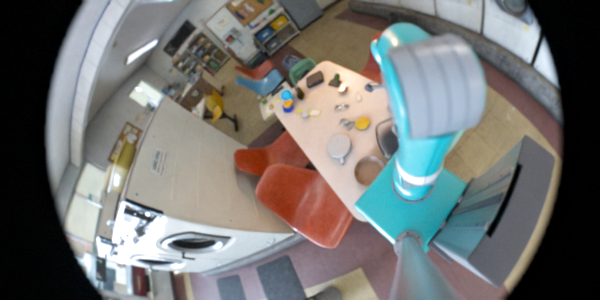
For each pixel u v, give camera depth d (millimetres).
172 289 1884
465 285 546
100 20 716
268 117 1880
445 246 227
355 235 1251
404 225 417
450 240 225
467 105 87
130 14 1465
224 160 1232
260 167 1360
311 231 1030
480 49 1111
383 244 1095
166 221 580
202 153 1057
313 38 3271
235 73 4848
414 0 1612
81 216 1075
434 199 402
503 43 804
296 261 1372
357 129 894
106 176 828
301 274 1277
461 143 1082
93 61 934
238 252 1249
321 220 1048
